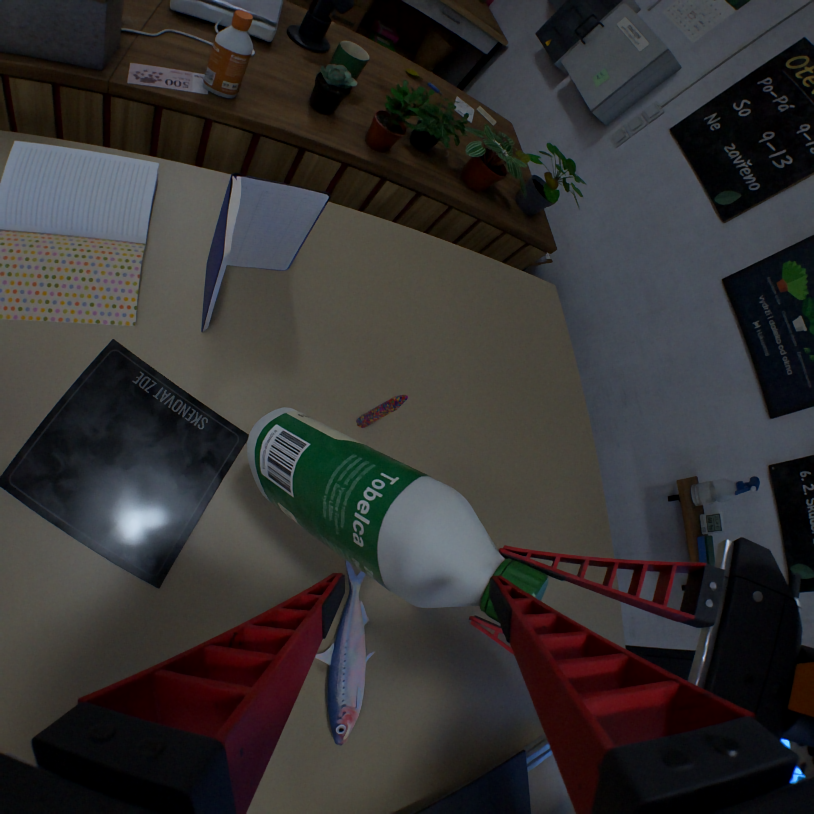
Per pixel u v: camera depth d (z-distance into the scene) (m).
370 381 0.636
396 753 0.463
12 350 0.355
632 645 1.272
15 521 0.316
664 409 1.301
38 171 0.370
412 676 0.518
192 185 0.550
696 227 1.208
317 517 0.236
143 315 0.461
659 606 0.170
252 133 0.679
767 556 0.166
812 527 0.845
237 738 0.054
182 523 0.420
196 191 0.551
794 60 0.826
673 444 1.261
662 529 1.257
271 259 0.566
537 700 0.084
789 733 0.117
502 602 0.129
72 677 0.300
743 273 1.062
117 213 0.439
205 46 0.631
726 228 1.116
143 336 0.455
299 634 0.095
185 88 0.577
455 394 0.732
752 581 0.161
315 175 0.813
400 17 2.313
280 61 0.740
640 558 1.310
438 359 0.734
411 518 0.195
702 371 1.191
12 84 0.426
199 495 0.441
